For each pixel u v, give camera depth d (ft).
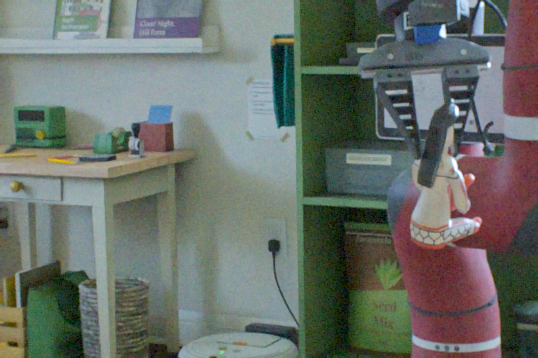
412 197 6.114
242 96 12.127
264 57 11.969
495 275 11.187
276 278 12.134
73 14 12.699
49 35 12.985
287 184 12.030
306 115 10.650
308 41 10.623
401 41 4.276
